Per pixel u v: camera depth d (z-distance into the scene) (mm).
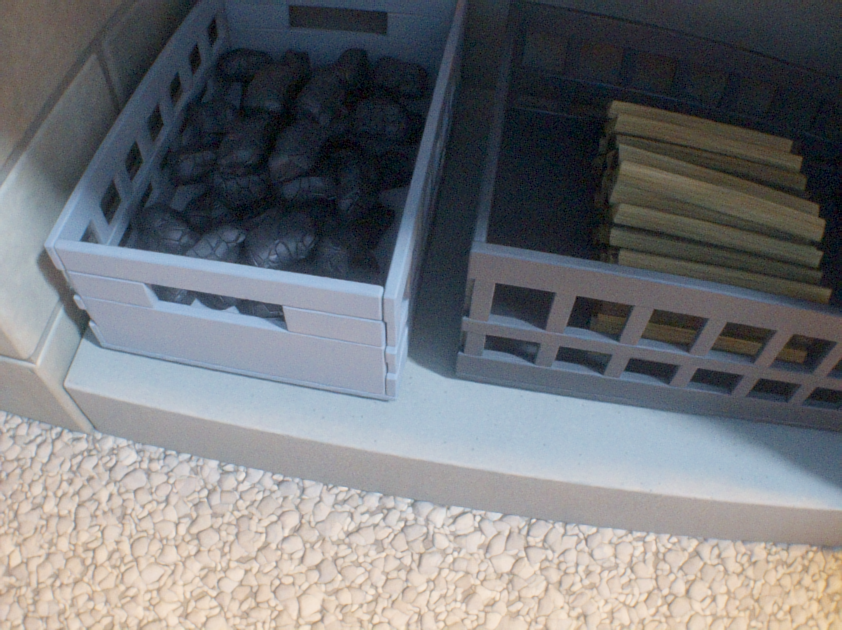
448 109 640
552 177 702
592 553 616
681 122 628
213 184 588
